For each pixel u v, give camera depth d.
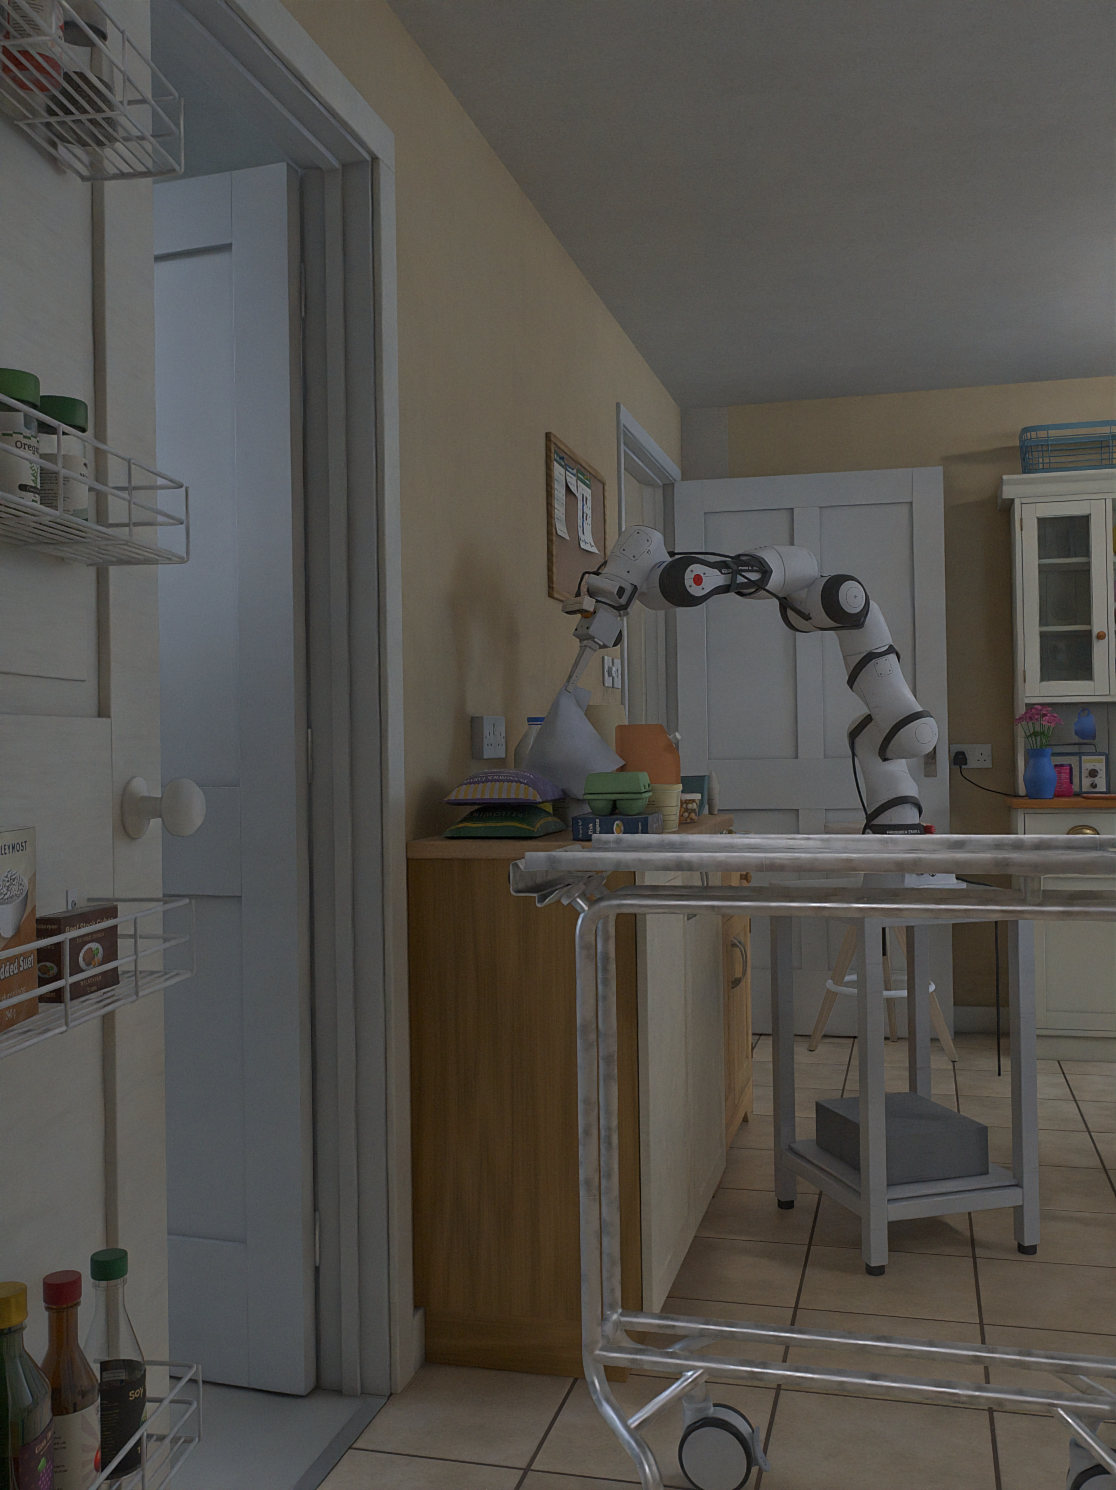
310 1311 2.261
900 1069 4.433
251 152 2.941
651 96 2.717
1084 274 3.802
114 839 1.190
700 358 4.567
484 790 2.398
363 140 2.211
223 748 2.308
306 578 2.301
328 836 2.282
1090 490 4.613
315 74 2.030
